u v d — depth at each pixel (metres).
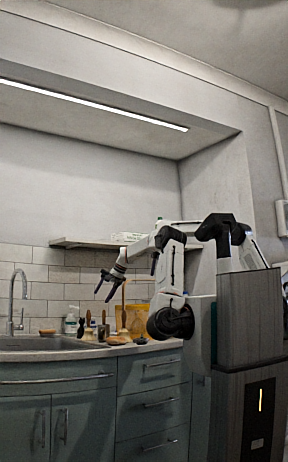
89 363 1.369
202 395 1.521
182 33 2.008
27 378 1.240
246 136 2.312
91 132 2.384
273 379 0.925
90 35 1.968
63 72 1.807
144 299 2.256
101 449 1.219
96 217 2.337
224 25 1.919
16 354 1.246
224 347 1.017
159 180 2.679
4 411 1.147
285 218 2.134
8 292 1.910
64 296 2.039
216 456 0.843
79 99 1.979
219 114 2.252
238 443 0.827
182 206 2.671
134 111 2.114
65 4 1.842
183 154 2.708
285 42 2.000
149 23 1.949
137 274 2.304
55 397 1.250
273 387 0.913
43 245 2.113
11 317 1.772
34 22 1.843
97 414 1.285
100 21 1.949
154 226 2.512
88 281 2.140
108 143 2.541
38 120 2.246
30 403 1.200
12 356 1.237
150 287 2.309
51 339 1.769
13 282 1.844
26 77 1.821
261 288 1.072
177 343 1.558
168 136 2.418
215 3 1.772
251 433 0.841
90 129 2.344
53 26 1.884
